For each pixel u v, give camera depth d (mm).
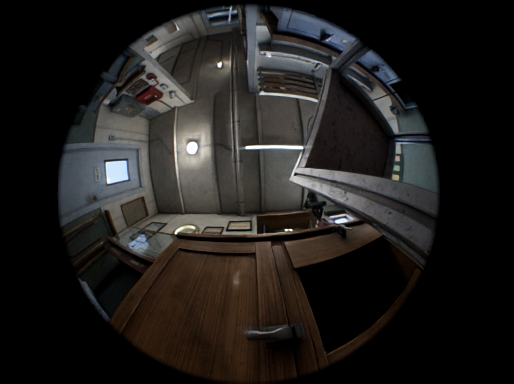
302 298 173
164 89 790
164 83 701
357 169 259
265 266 283
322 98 198
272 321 123
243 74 1240
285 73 802
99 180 600
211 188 1791
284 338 67
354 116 210
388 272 147
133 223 1212
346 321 172
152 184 1781
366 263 277
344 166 260
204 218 1719
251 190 1790
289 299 179
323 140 211
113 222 813
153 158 1646
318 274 262
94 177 510
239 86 1323
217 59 1092
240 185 1635
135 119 1044
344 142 240
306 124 1482
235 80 1184
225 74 1235
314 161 226
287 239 422
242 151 1634
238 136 1452
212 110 1400
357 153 245
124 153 1031
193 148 1545
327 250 297
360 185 78
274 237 427
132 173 1271
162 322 84
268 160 1664
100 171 609
